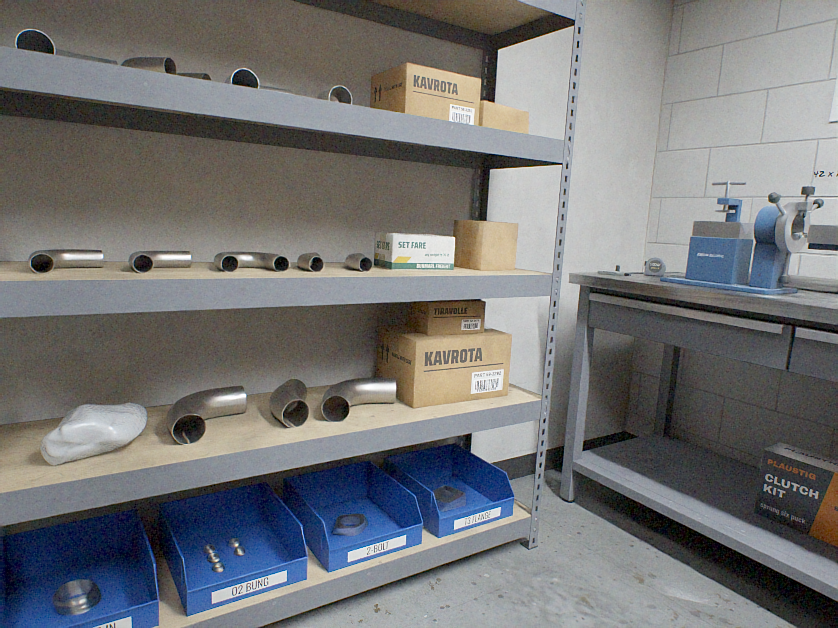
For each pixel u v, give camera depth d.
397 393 1.796
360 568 1.599
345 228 1.868
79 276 1.171
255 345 1.770
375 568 1.615
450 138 1.515
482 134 1.569
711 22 2.401
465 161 2.055
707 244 1.911
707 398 2.495
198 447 1.358
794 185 2.171
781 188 2.209
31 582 1.463
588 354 2.206
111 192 1.495
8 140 1.363
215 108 1.193
